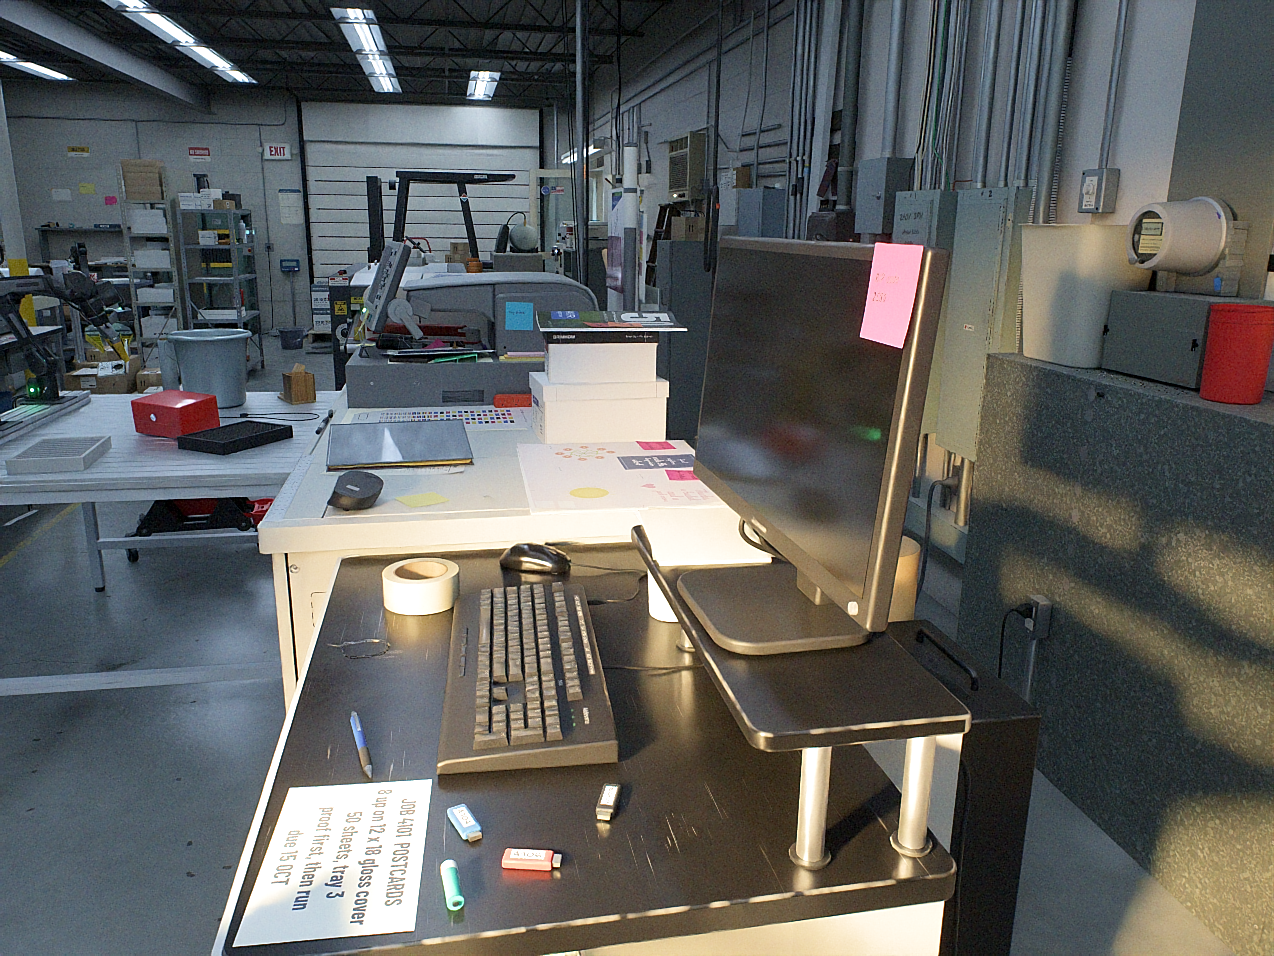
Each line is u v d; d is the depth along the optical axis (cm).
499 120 1250.7
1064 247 255.6
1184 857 215.9
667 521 130.9
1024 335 278.7
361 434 208.6
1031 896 219.3
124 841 234.3
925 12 377.6
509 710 106.1
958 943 182.4
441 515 164.6
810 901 82.2
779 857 86.4
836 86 465.1
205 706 299.2
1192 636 211.1
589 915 78.9
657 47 851.9
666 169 835.1
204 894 216.4
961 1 337.7
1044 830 243.3
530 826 90.3
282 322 1271.6
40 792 253.6
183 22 919.3
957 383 336.4
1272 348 224.1
